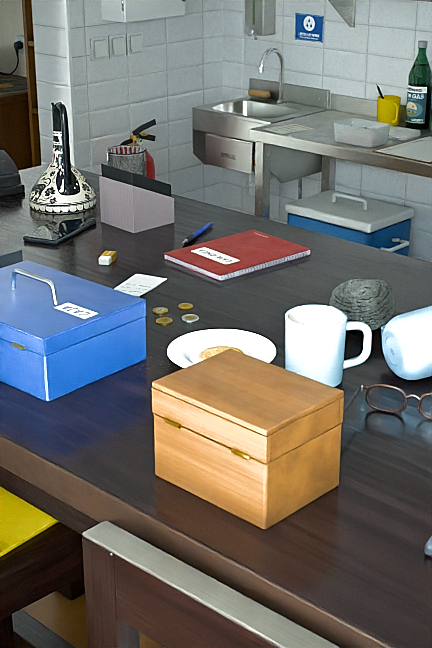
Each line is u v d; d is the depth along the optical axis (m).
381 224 3.818
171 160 4.473
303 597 1.031
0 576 1.642
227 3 4.434
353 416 1.369
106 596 1.149
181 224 2.110
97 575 1.150
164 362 1.520
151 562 1.099
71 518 1.378
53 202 2.171
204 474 1.176
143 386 1.450
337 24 4.092
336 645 1.012
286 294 1.762
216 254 1.912
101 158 4.199
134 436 1.322
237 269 1.840
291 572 1.066
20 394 1.429
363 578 1.057
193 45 4.395
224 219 2.140
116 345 1.477
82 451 1.289
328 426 1.169
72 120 4.046
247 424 1.107
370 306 1.595
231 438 1.130
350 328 1.441
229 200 4.732
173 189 4.524
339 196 3.993
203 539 1.119
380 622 0.995
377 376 1.477
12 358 1.431
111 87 4.143
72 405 1.399
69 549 1.727
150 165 4.170
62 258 1.928
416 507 1.174
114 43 4.079
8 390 1.440
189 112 4.476
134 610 1.125
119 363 1.490
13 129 5.093
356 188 4.244
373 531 1.132
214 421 1.141
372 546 1.107
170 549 1.149
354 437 1.319
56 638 2.307
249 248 1.942
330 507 1.174
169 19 4.266
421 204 4.057
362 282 1.639
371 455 1.278
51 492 1.280
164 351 1.555
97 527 1.158
